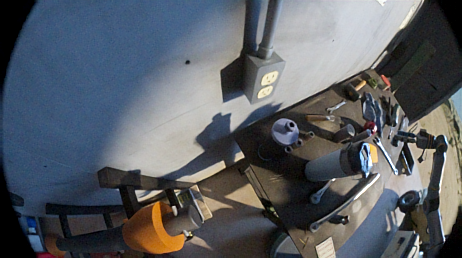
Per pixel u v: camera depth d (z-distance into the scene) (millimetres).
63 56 53
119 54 106
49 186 126
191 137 382
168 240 206
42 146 77
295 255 759
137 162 337
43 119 64
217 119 368
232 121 428
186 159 523
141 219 206
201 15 123
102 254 642
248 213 1142
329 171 306
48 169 107
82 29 53
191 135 372
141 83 159
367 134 381
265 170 452
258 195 1042
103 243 166
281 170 453
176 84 198
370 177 432
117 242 179
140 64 135
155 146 320
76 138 138
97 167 237
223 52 190
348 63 480
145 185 413
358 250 844
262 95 268
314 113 555
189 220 235
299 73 360
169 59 154
